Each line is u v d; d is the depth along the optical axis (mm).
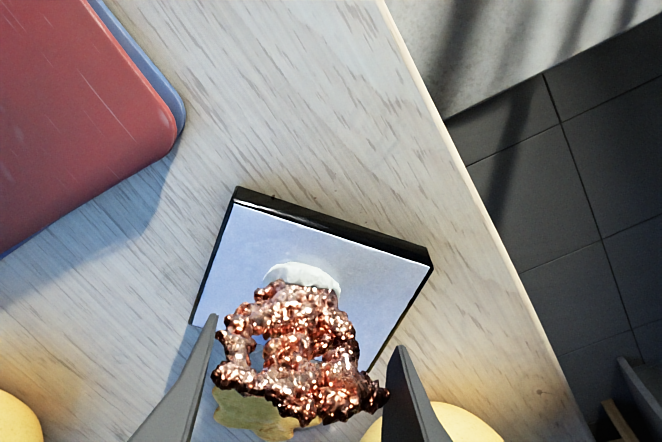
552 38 430
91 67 152
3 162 169
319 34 154
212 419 243
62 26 146
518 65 443
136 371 228
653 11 417
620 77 903
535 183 1012
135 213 187
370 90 162
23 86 155
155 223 189
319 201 182
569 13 420
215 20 153
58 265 199
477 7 420
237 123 168
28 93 156
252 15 152
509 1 417
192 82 162
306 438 249
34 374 232
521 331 211
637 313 1175
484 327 210
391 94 162
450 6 420
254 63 159
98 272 201
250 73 160
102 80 154
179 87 163
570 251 1091
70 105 158
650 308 1167
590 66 895
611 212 1041
